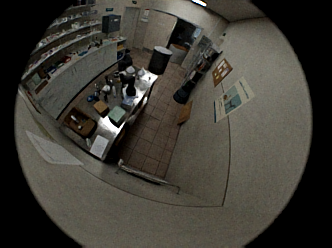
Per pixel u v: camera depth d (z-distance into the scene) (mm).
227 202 400
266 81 445
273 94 371
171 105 2565
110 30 1524
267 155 320
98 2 630
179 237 101
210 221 188
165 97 2627
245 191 338
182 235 109
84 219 64
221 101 1083
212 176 688
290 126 212
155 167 1720
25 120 119
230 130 753
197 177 864
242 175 429
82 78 1583
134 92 1129
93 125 817
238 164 510
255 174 342
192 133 1519
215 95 1294
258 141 426
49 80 767
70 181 142
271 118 367
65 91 1248
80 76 1487
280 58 263
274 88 362
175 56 3543
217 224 159
